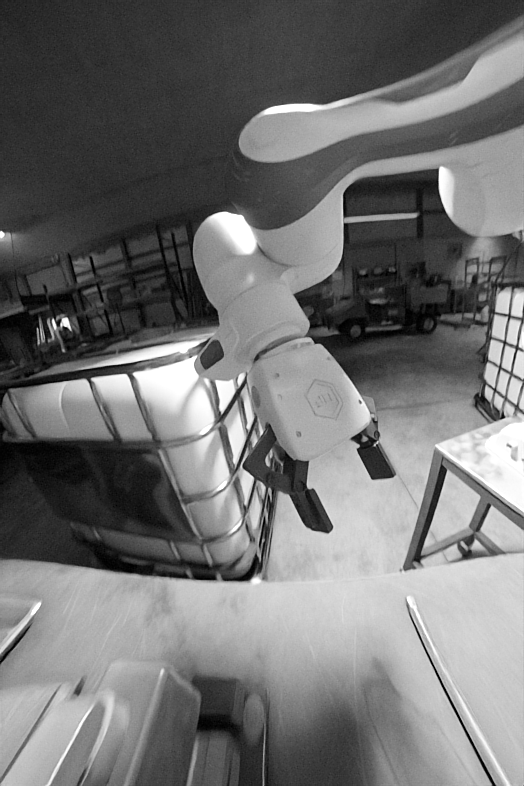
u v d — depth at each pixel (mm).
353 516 1332
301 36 2667
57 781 67
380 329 6037
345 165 145
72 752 69
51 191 4428
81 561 1211
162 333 1124
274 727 180
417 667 198
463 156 147
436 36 2921
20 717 173
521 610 222
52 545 1318
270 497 1355
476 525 879
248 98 3278
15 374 894
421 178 5811
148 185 5065
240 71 2894
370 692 189
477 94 130
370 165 151
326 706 186
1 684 233
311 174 145
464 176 163
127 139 3650
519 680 189
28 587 314
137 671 100
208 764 141
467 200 187
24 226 5322
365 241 6750
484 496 508
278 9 2468
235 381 912
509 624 214
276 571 1101
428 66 3167
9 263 6910
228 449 771
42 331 8141
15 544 1337
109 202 5334
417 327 5041
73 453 686
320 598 276
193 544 770
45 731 72
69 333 7148
